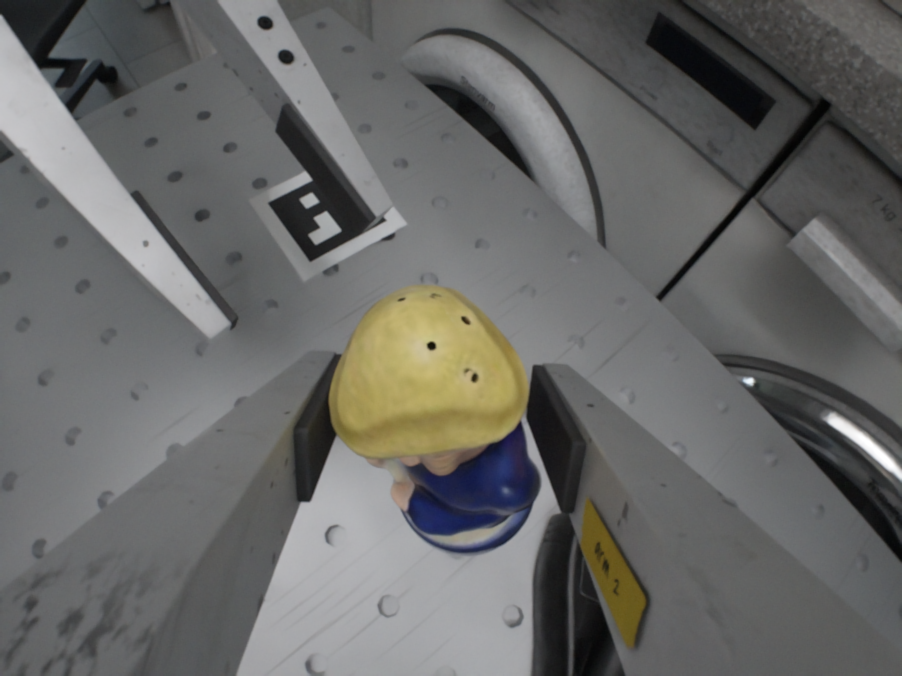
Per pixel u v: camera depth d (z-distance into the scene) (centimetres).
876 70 25.1
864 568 31.1
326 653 26.7
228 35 10.5
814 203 37.4
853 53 25.6
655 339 36.6
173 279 9.3
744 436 34.1
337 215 38.7
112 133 40.7
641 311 37.5
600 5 42.7
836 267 35.5
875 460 41.0
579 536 6.9
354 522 29.8
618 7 41.4
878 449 41.1
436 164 41.6
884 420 43.0
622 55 44.2
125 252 8.9
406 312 6.8
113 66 138.1
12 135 8.0
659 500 5.2
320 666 27.4
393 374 6.6
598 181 57.0
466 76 57.6
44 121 8.3
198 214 38.2
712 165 44.0
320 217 38.5
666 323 37.3
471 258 38.1
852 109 27.6
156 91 43.1
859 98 26.8
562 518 28.5
